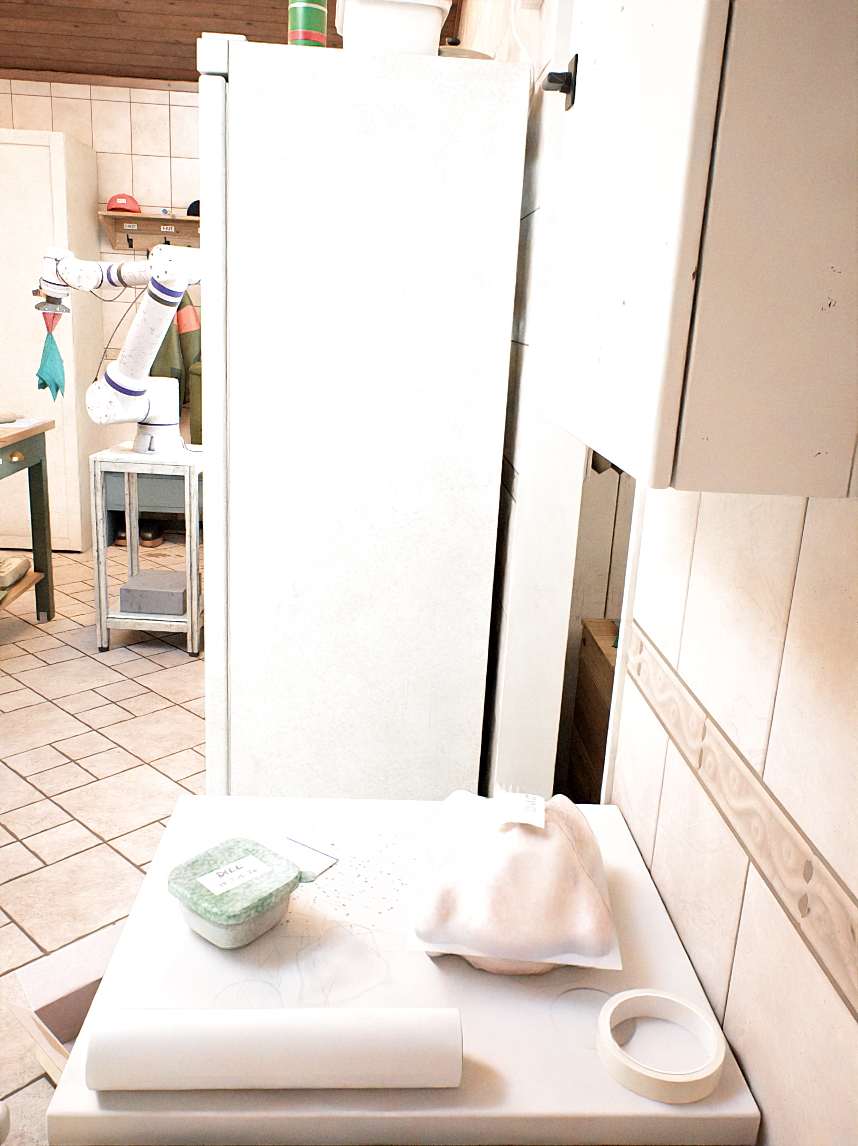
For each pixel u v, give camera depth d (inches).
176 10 172.93
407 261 72.65
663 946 32.16
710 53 18.95
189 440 217.01
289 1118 24.72
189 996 28.62
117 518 213.95
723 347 20.53
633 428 22.69
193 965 29.95
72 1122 24.40
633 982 30.32
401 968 30.36
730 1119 25.49
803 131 19.43
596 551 101.80
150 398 140.47
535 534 74.63
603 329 26.22
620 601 103.47
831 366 20.76
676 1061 27.18
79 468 196.73
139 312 129.44
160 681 137.62
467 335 74.37
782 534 26.09
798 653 24.81
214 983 29.22
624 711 41.56
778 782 25.71
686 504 34.32
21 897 87.29
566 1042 27.66
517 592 75.84
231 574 78.59
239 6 171.05
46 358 143.95
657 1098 25.72
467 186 71.42
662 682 36.39
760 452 21.20
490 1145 25.95
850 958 21.66
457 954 31.17
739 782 28.52
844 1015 21.75
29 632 154.10
